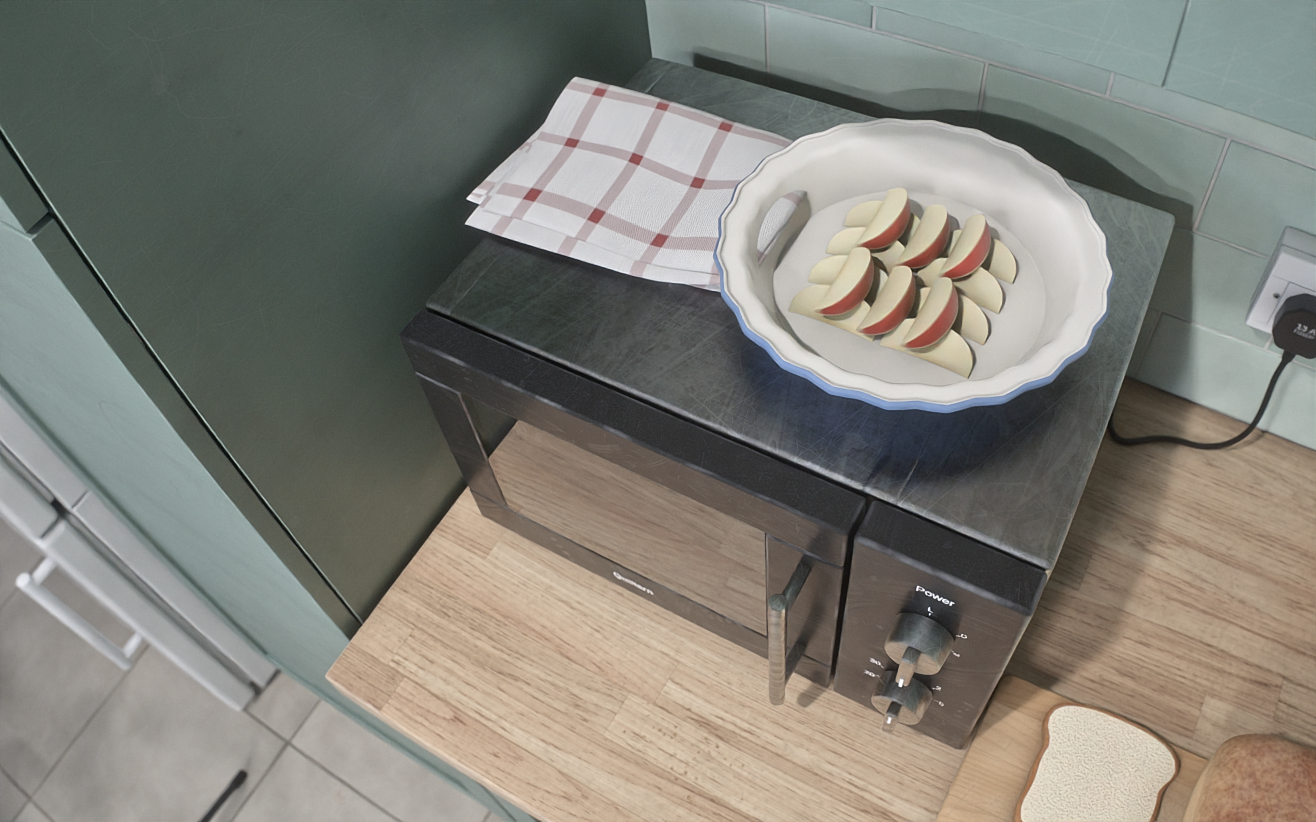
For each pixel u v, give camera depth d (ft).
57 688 6.012
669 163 2.464
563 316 2.271
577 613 2.804
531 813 2.547
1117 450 2.941
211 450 2.109
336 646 3.121
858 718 2.549
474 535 2.983
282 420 2.275
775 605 1.967
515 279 2.354
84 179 1.586
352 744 5.674
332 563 2.646
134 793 5.561
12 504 3.804
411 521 2.922
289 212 2.058
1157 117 2.366
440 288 2.362
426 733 2.629
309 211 2.109
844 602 2.194
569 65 2.768
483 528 2.995
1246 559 2.680
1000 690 2.485
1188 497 2.820
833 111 2.616
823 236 2.317
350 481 2.592
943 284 2.088
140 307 1.798
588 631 2.768
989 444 1.967
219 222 1.897
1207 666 2.513
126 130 1.626
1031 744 2.392
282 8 1.826
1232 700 2.448
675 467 2.050
